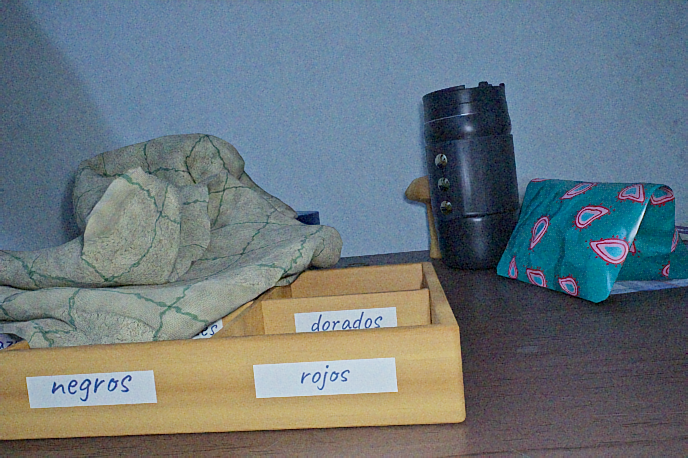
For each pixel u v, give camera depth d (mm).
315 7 635
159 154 399
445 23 631
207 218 337
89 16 647
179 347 184
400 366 176
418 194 538
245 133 650
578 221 338
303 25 637
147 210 239
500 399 192
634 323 268
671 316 275
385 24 633
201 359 184
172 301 230
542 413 178
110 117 655
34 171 664
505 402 189
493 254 456
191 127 652
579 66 628
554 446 156
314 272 324
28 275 244
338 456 162
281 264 266
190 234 325
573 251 331
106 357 188
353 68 639
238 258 301
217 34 642
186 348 184
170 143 399
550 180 403
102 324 218
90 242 217
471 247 457
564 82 630
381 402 178
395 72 637
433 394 176
